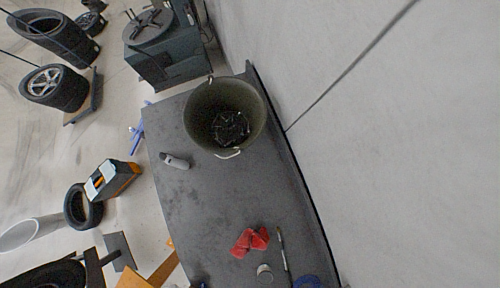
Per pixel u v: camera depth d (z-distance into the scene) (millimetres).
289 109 531
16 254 1259
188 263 595
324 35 246
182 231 630
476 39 85
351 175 314
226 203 665
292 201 672
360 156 270
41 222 1123
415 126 146
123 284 533
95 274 869
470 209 110
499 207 100
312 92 359
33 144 1569
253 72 710
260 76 712
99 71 1866
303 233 638
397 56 138
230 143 695
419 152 147
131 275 550
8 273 1225
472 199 107
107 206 1437
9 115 1674
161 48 1263
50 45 1355
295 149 609
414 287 184
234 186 683
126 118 1689
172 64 1487
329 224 504
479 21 83
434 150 125
